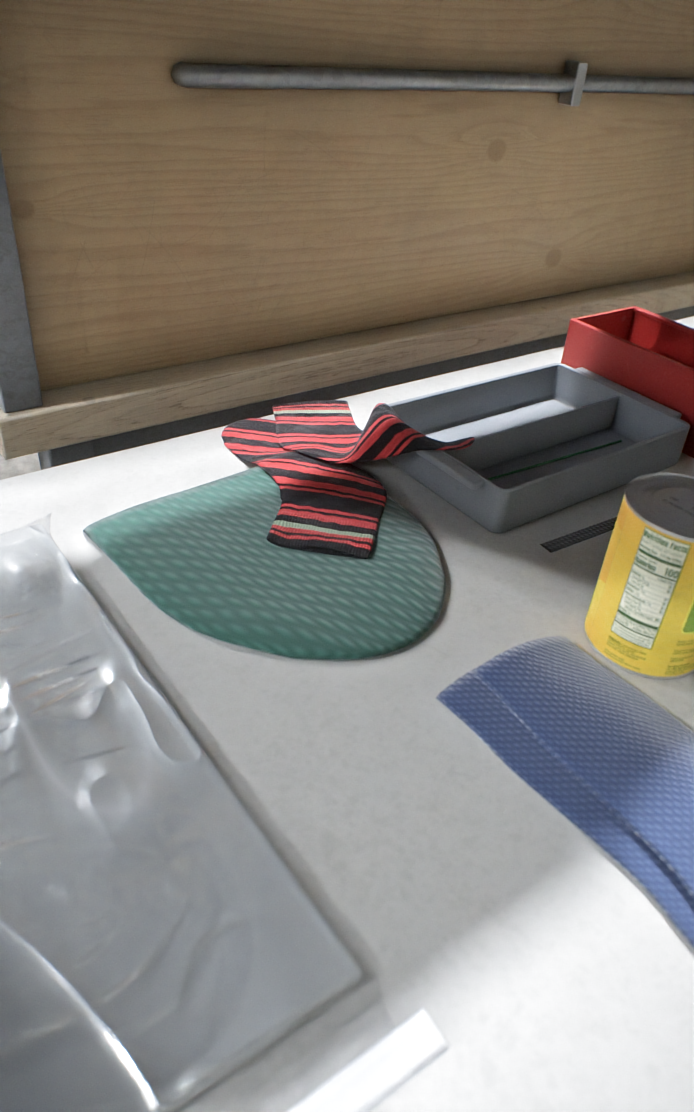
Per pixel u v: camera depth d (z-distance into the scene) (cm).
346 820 38.9
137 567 52.9
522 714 43.3
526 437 69.3
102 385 76.9
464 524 61.4
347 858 37.2
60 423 73.2
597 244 110.5
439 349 97.4
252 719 43.7
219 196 75.0
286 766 41.3
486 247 98.5
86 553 54.9
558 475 60.9
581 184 102.6
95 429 75.6
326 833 38.2
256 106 72.6
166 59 66.1
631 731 42.3
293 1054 30.2
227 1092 29.0
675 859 36.6
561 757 41.2
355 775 41.2
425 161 86.6
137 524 56.5
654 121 104.7
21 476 62.4
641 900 36.5
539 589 55.3
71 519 58.1
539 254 104.7
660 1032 31.8
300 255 83.5
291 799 39.7
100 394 75.3
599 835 38.5
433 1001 32.2
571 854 38.2
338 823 38.7
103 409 75.0
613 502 65.8
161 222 73.0
